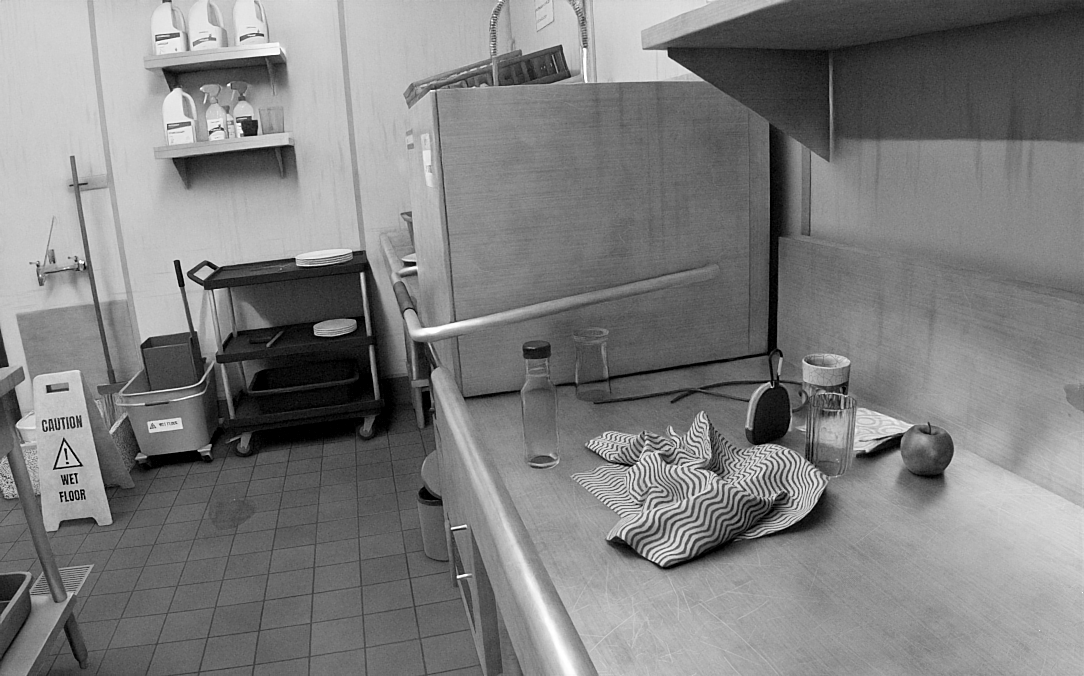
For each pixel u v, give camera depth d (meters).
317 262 3.157
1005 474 0.859
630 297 1.338
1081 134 0.749
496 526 0.722
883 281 1.087
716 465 0.944
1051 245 0.818
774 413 1.019
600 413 1.196
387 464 3.080
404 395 3.810
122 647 1.876
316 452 3.245
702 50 1.138
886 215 1.127
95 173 3.156
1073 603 0.595
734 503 0.786
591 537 0.817
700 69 1.146
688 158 1.301
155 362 3.201
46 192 3.113
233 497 2.823
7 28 2.885
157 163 3.224
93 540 2.486
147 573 2.267
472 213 1.228
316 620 2.015
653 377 1.357
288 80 3.290
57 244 3.182
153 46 2.915
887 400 1.109
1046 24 0.767
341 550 2.400
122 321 3.345
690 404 1.206
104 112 3.100
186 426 3.065
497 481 0.815
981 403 0.909
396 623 1.993
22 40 2.917
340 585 2.192
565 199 1.263
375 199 3.532
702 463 0.892
